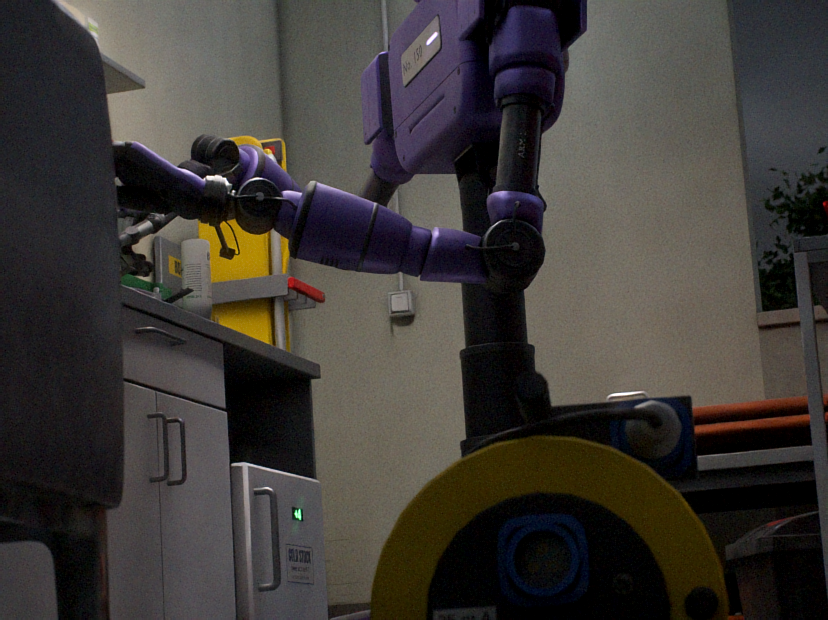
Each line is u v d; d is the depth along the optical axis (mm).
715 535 6085
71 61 1717
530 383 1662
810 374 3612
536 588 1589
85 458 1652
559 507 1629
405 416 6433
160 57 5781
